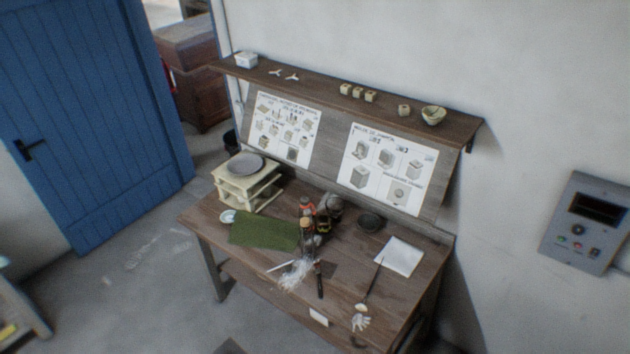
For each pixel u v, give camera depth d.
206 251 2.364
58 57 2.440
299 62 1.898
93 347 2.475
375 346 1.560
